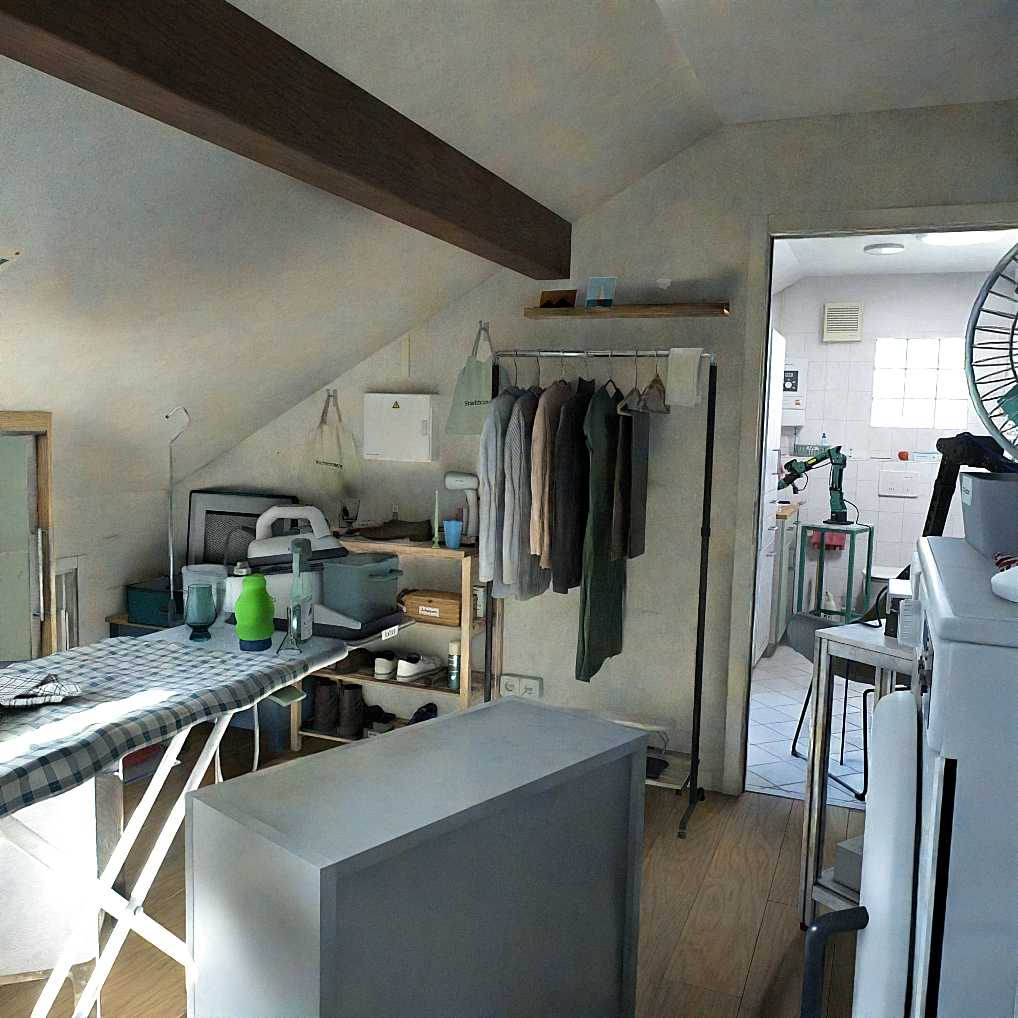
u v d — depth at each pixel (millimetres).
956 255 5511
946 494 2209
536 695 3630
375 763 1576
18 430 2810
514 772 1553
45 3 1314
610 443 3171
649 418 3272
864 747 3436
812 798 2459
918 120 3004
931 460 6106
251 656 1768
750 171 3215
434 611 3465
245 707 1581
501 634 3687
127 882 2653
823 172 3126
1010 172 2918
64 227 2069
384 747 1653
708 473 3073
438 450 3753
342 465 3876
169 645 1839
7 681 1492
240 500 4125
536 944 1592
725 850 2958
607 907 1747
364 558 2104
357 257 2903
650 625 3481
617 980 1795
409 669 3560
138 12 1474
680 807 3282
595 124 2788
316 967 1222
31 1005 2091
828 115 3105
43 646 2982
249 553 2204
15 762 1214
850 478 6264
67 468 3465
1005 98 2898
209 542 4182
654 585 3462
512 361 3605
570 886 1652
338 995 1268
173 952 1780
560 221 3356
